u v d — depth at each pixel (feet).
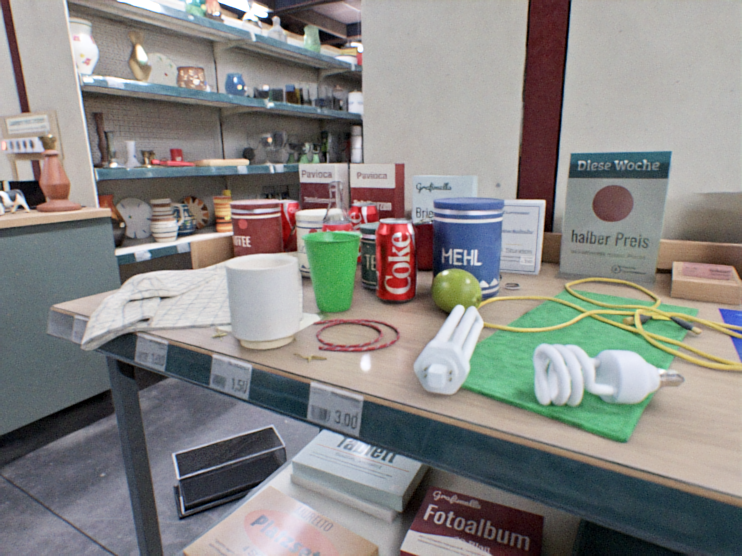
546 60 2.969
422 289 2.486
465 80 3.256
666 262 2.723
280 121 10.450
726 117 2.579
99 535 4.025
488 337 1.768
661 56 2.666
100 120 6.708
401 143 3.608
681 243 2.664
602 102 2.865
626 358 1.235
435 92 3.383
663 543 0.992
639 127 2.796
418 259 2.861
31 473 4.850
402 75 3.482
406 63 3.446
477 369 1.501
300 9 19.588
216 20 7.991
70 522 4.176
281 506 3.217
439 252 2.281
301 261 2.762
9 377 4.855
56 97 5.876
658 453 1.085
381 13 3.459
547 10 2.905
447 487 3.521
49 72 5.832
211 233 8.108
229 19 8.921
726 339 1.749
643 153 2.404
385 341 1.781
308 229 2.668
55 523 4.168
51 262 5.077
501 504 3.339
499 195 3.312
